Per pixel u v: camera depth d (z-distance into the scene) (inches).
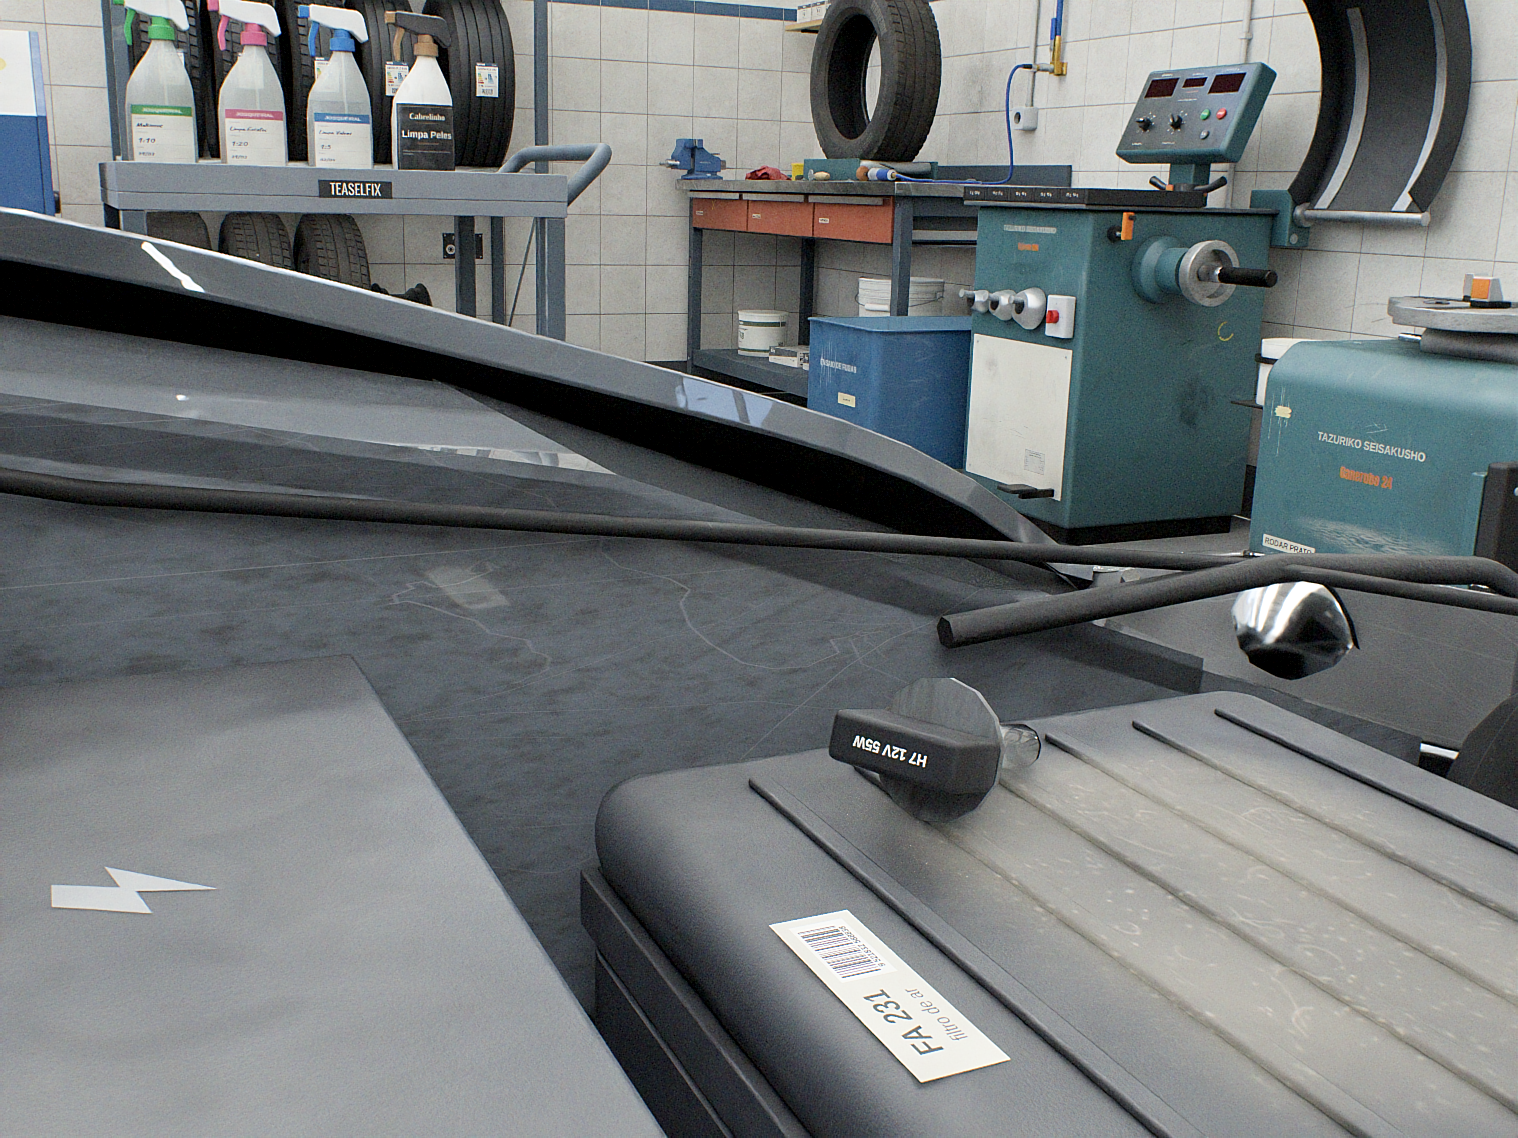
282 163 87.08
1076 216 144.56
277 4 203.63
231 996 8.35
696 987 12.98
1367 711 24.73
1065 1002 11.06
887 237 186.89
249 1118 7.27
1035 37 195.07
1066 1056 10.31
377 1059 7.79
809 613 17.30
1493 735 19.06
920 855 13.45
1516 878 13.32
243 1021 8.10
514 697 16.00
